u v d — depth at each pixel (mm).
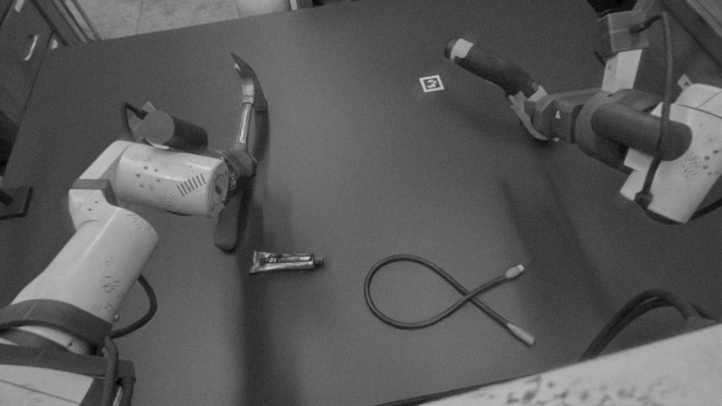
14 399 241
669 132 358
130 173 430
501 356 586
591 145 485
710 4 804
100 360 299
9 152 1706
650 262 646
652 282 629
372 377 580
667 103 356
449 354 591
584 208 700
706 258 645
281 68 911
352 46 937
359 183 747
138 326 361
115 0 2467
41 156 815
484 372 576
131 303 651
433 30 953
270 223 713
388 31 958
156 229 718
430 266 653
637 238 668
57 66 953
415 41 936
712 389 61
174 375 593
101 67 943
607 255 655
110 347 308
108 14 2397
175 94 886
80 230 367
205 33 987
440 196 725
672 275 633
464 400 70
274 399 571
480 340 599
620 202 703
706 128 369
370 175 755
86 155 811
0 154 1707
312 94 866
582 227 682
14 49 1546
